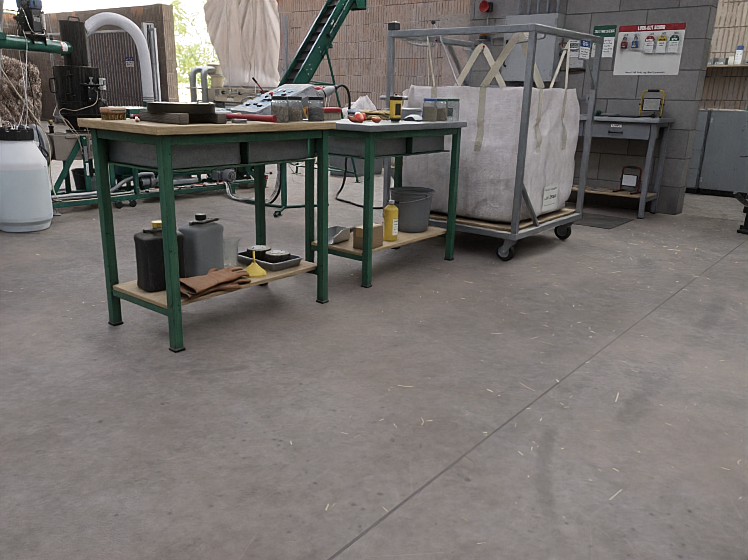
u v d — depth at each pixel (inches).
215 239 115.24
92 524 62.05
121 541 59.83
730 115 270.51
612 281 147.89
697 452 77.47
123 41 559.51
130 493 66.78
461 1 354.32
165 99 539.44
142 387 90.03
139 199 236.94
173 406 84.91
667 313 126.92
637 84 232.86
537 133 161.73
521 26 145.95
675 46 221.90
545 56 244.79
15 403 84.86
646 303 132.72
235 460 72.99
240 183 263.77
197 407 84.79
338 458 73.88
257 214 133.75
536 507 66.19
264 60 383.06
